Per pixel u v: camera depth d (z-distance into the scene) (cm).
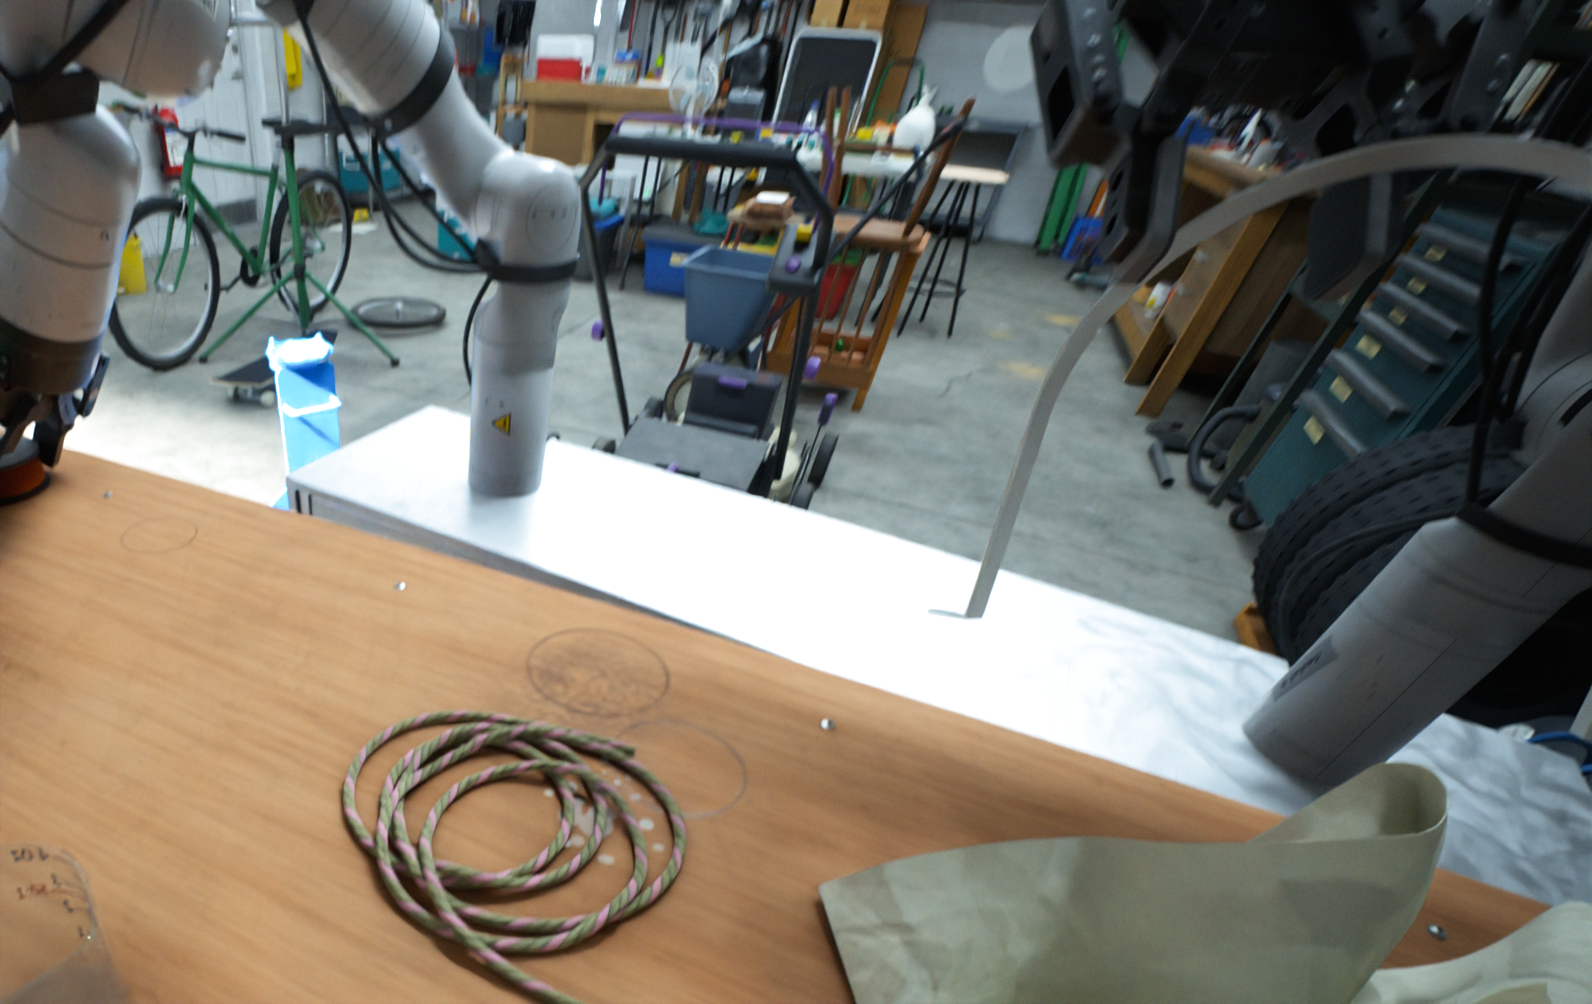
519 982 27.8
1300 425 218.5
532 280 74.2
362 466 96.7
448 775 35.9
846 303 283.5
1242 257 276.9
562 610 46.1
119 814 33.9
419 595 47.0
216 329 382.0
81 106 34.0
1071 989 27.0
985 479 266.0
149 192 490.9
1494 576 46.0
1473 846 53.4
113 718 38.5
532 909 30.6
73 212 37.5
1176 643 71.7
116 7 29.9
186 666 41.6
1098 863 26.8
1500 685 152.6
